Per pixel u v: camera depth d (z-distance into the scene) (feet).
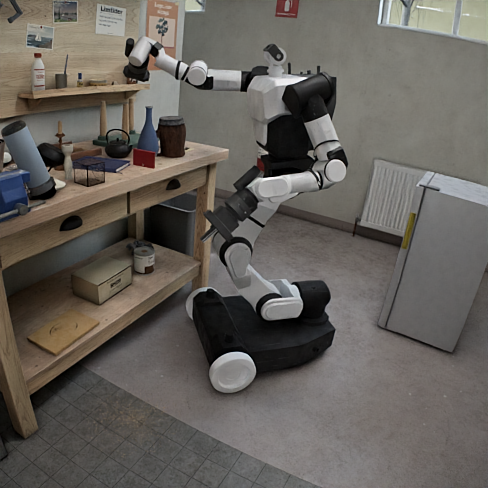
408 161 10.360
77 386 5.481
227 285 8.475
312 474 4.558
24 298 5.898
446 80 9.205
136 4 6.594
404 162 10.420
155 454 4.634
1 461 4.141
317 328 6.429
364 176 11.071
